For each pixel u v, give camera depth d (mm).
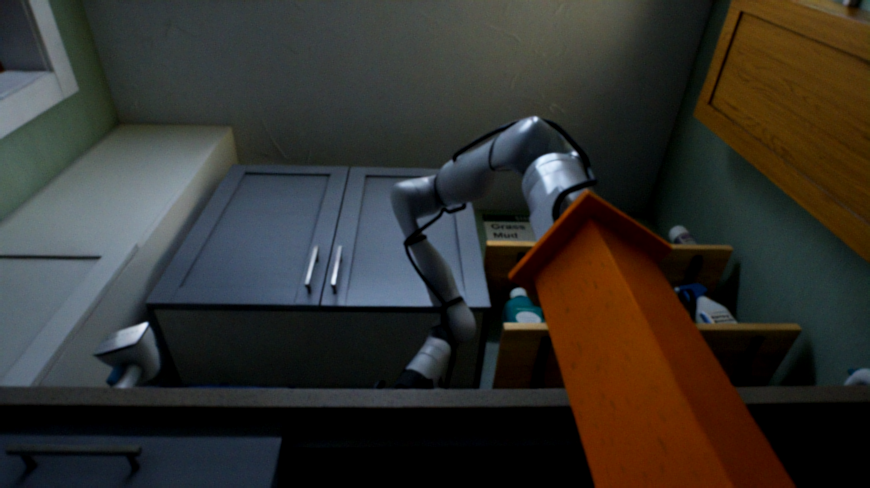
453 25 1776
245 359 1316
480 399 711
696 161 1866
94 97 1757
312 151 2033
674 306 494
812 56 1149
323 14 1736
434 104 1942
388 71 1861
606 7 1760
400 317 1251
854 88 1037
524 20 1776
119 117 1913
